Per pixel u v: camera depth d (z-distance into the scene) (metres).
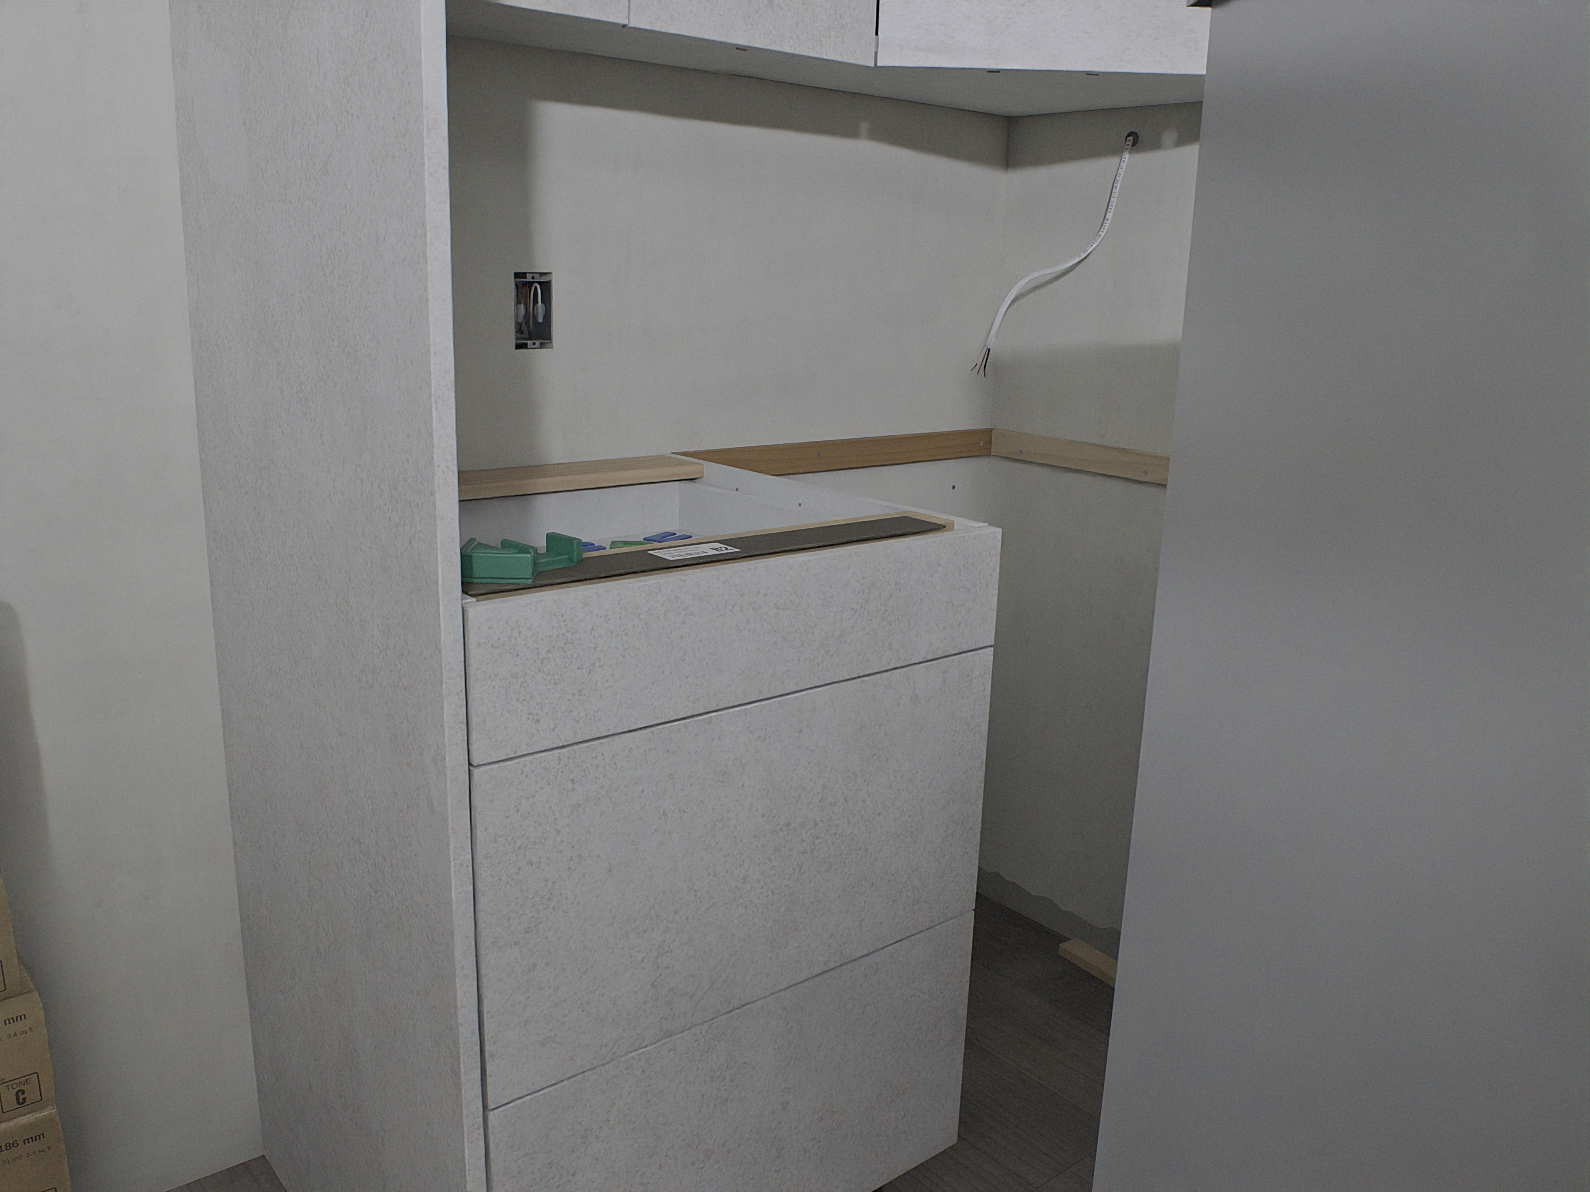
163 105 1.321
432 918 1.058
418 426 0.947
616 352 1.737
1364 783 0.407
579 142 1.636
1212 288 0.602
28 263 1.272
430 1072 1.114
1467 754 0.340
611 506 1.678
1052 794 2.254
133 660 1.418
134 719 1.431
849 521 1.359
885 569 1.255
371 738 1.111
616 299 1.720
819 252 1.925
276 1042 1.506
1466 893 0.337
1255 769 0.514
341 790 1.192
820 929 1.302
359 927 1.207
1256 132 0.541
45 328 1.295
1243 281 0.554
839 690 1.249
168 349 1.375
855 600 1.237
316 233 1.057
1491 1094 0.318
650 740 1.113
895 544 1.258
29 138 1.250
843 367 2.003
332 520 1.114
